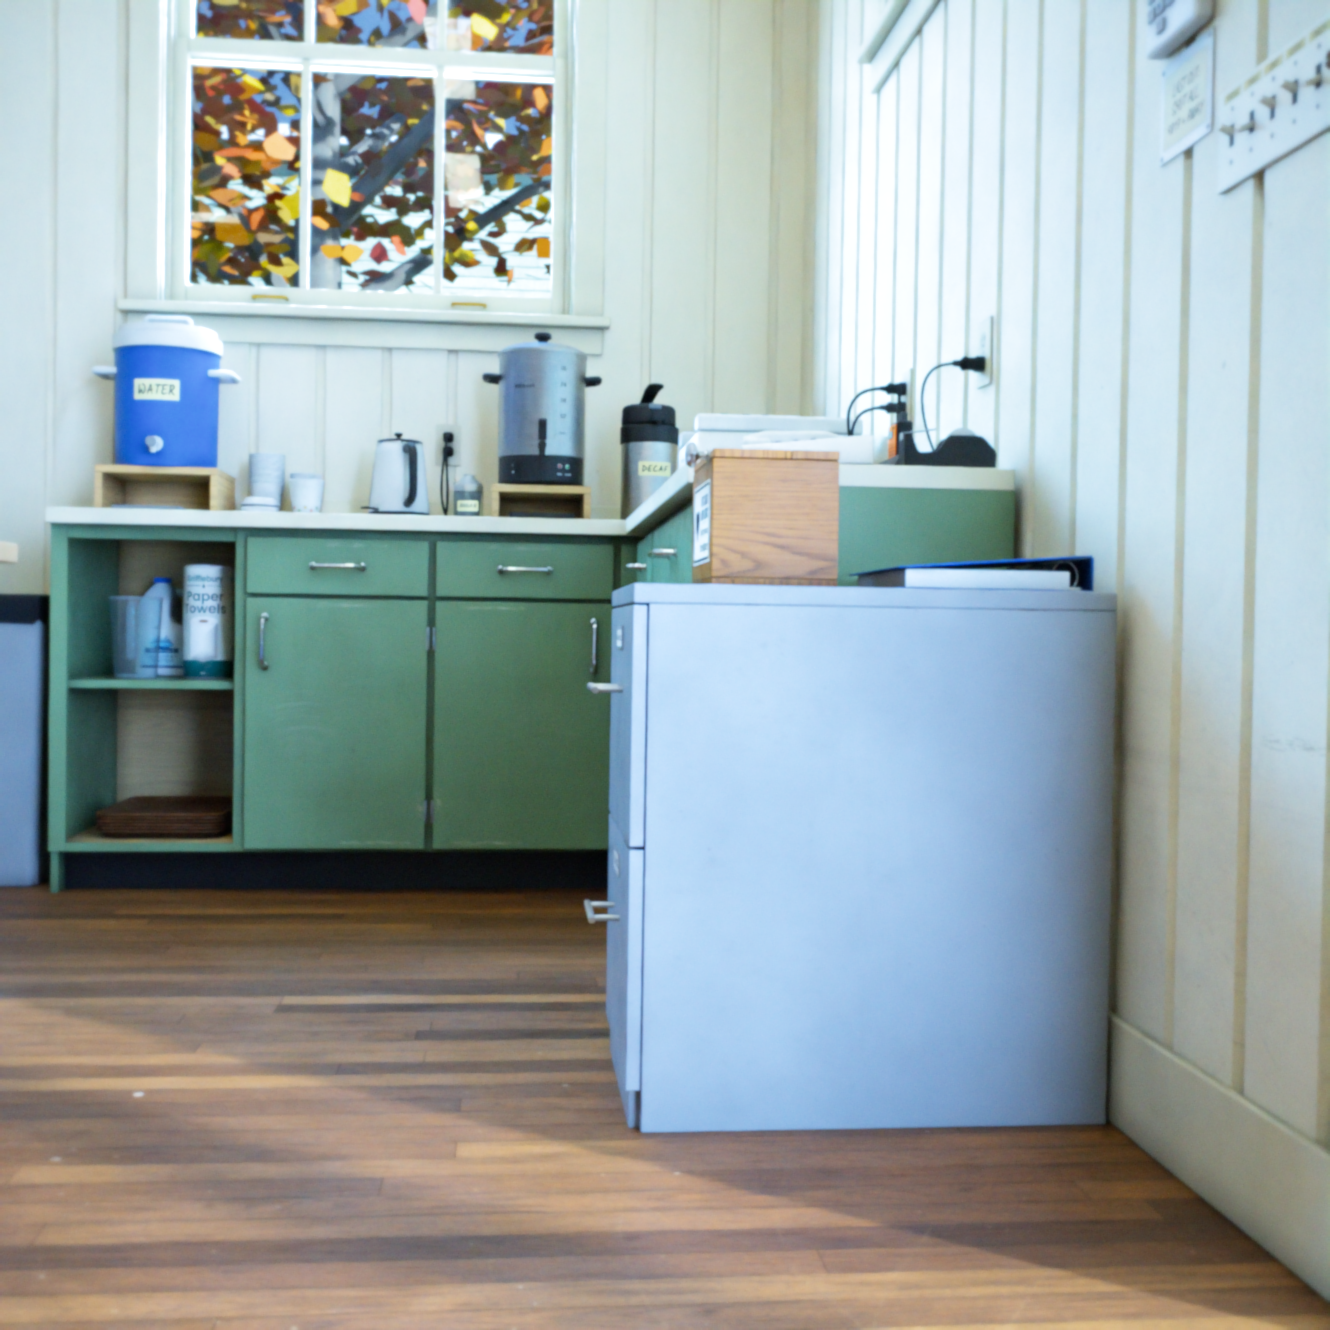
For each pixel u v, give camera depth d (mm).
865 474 2376
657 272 4245
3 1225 1600
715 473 2010
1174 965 1864
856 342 3614
